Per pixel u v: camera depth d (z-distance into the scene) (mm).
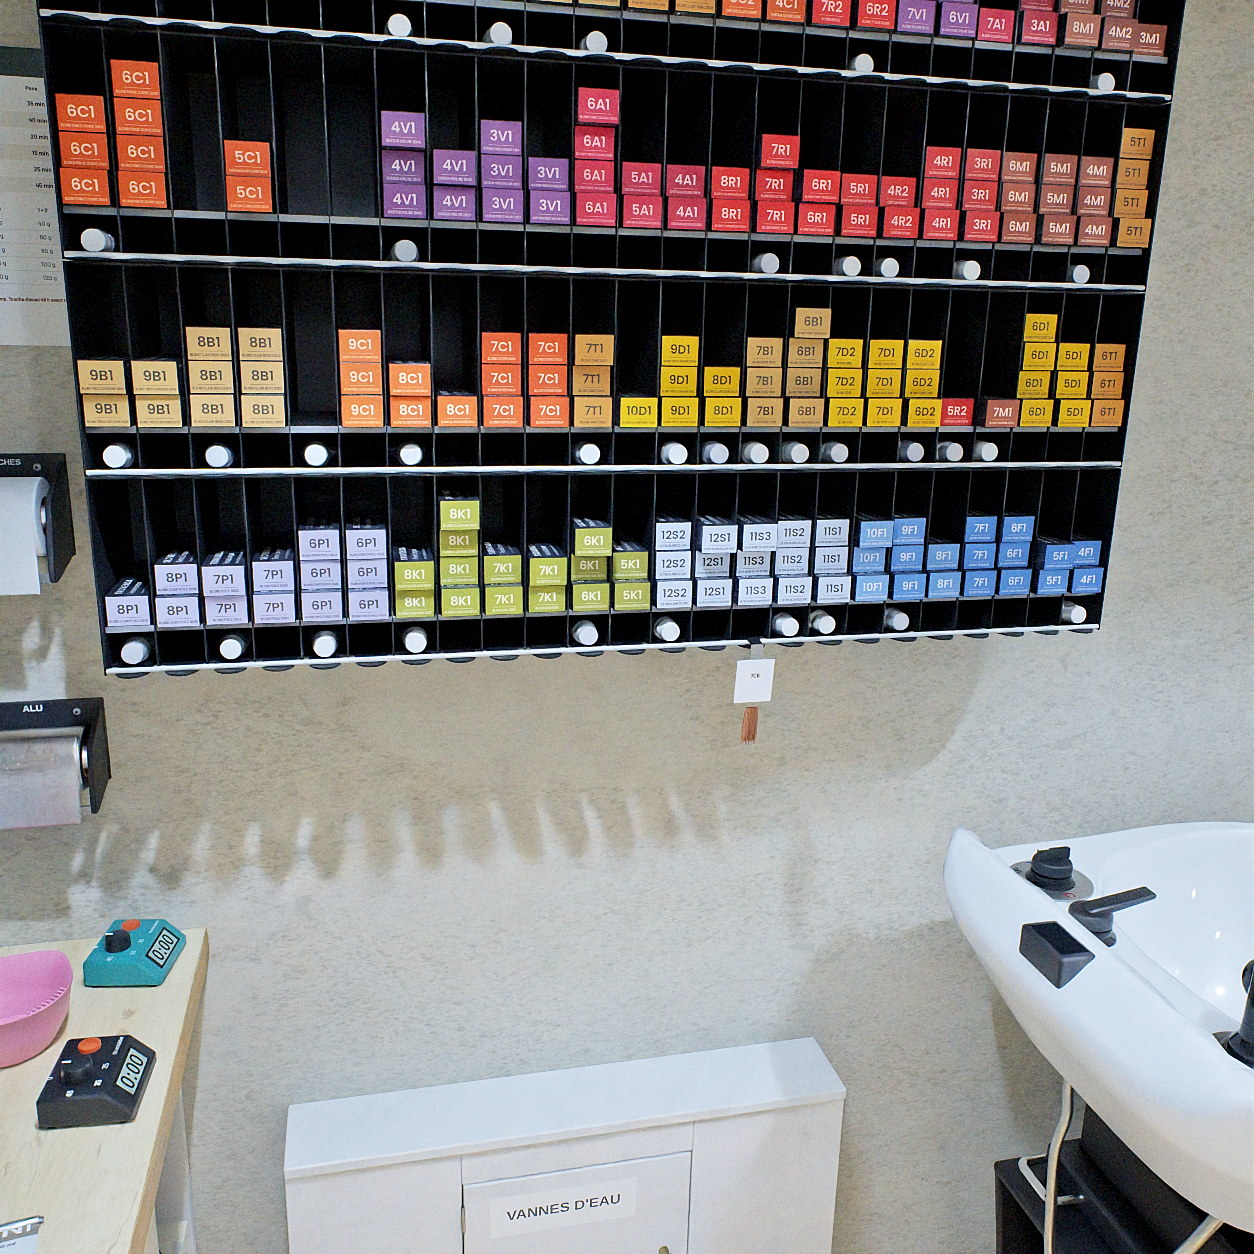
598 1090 1475
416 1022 1448
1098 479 1299
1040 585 1277
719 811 1469
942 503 1293
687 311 1170
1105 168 1179
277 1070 1421
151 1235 1087
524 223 1059
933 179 1138
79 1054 1039
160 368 1005
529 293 1244
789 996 1570
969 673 1502
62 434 1176
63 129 956
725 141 1169
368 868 1378
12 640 1217
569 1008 1494
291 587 1100
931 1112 1683
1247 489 1527
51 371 1159
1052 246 1188
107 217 1073
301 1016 1409
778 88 1125
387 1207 1381
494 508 1296
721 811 1470
